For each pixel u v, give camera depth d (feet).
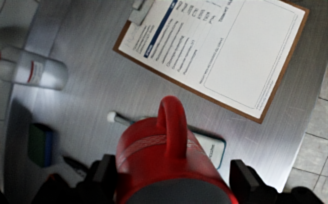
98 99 1.381
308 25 1.441
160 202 0.586
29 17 1.247
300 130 1.312
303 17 1.441
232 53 1.405
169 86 1.388
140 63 1.412
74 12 1.525
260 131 1.319
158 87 1.389
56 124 1.346
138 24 1.449
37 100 1.387
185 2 1.483
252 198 0.347
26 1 1.172
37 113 1.365
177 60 1.406
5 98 1.129
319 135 4.018
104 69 1.422
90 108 1.369
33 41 1.259
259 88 1.358
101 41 1.464
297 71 1.384
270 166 1.274
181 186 0.668
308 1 1.474
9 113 1.099
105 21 1.494
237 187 0.445
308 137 4.019
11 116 1.121
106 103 1.374
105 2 1.526
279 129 1.318
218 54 1.406
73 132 1.334
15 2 1.070
